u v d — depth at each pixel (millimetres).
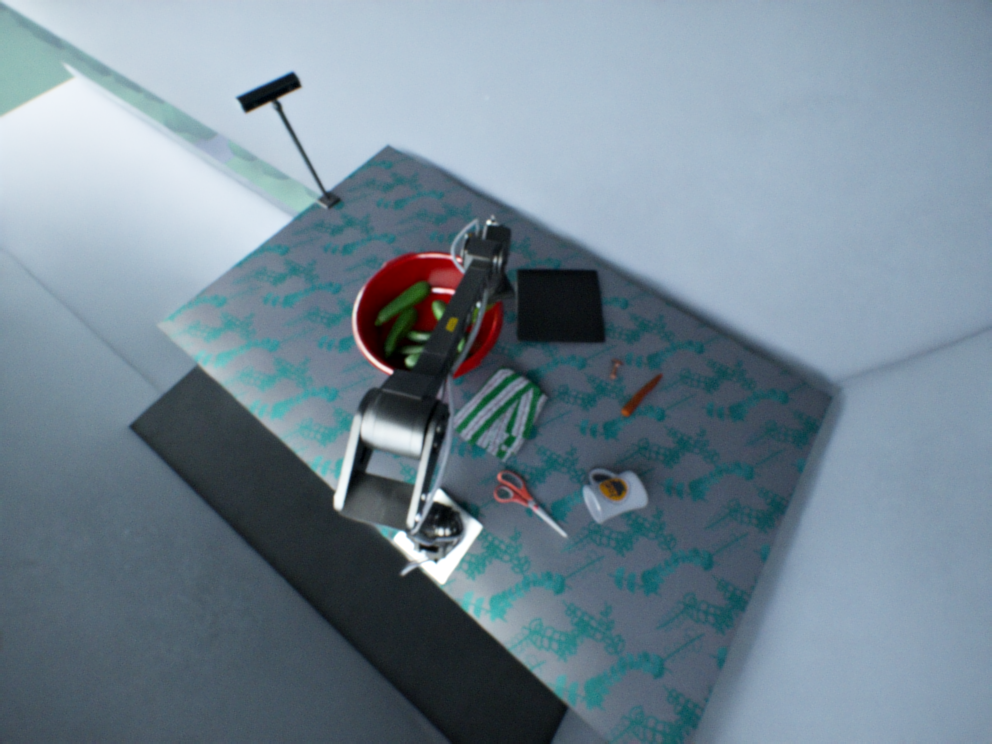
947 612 516
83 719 646
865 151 620
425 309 1042
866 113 584
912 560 595
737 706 718
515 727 1271
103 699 692
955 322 738
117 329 2553
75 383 1712
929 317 759
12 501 934
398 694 1296
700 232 919
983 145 538
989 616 476
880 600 602
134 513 1201
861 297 809
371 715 1119
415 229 1162
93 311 2610
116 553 1010
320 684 1091
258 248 1133
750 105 663
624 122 820
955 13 468
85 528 1014
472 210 1193
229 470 1611
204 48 1686
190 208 2993
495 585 778
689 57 662
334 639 1327
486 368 974
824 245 772
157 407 1724
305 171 2096
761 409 929
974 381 679
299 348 998
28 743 574
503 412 894
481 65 920
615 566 792
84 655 735
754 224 824
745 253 891
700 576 784
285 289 1073
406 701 1292
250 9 1280
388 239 1146
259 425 1690
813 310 901
